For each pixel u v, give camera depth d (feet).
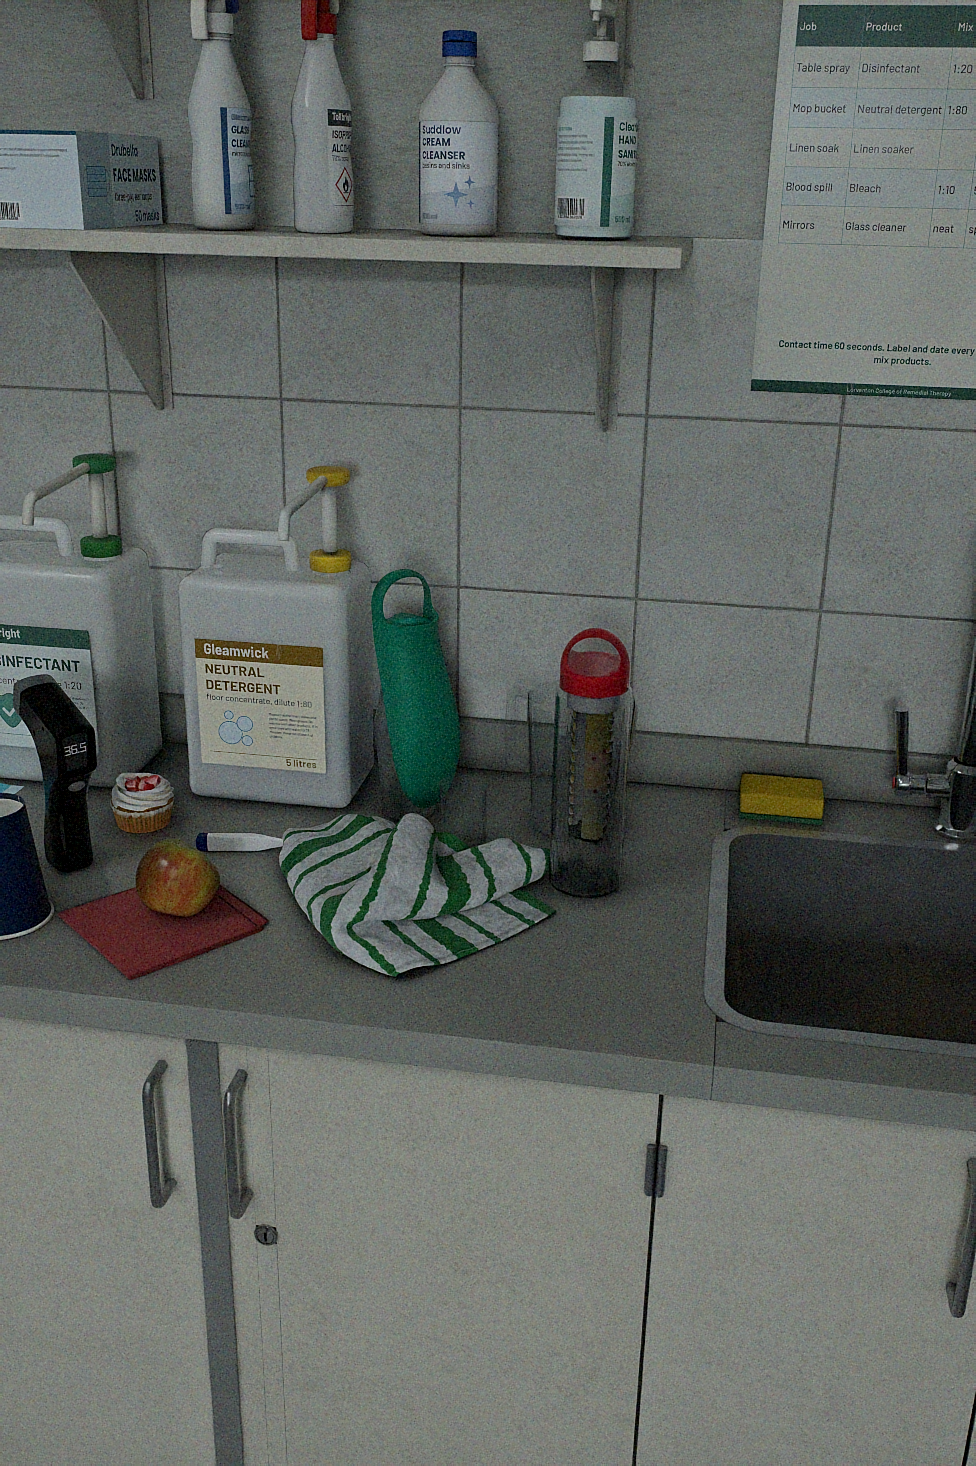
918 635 5.048
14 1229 4.402
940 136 4.455
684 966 4.124
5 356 5.250
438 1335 4.263
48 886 4.506
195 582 4.858
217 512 5.330
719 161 4.602
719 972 4.087
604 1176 3.951
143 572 5.207
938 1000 5.055
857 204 4.565
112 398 5.240
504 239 4.234
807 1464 4.200
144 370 5.000
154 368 5.085
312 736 4.955
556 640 5.283
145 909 4.340
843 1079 3.620
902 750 4.931
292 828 4.795
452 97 4.198
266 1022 3.854
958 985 5.024
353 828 4.789
